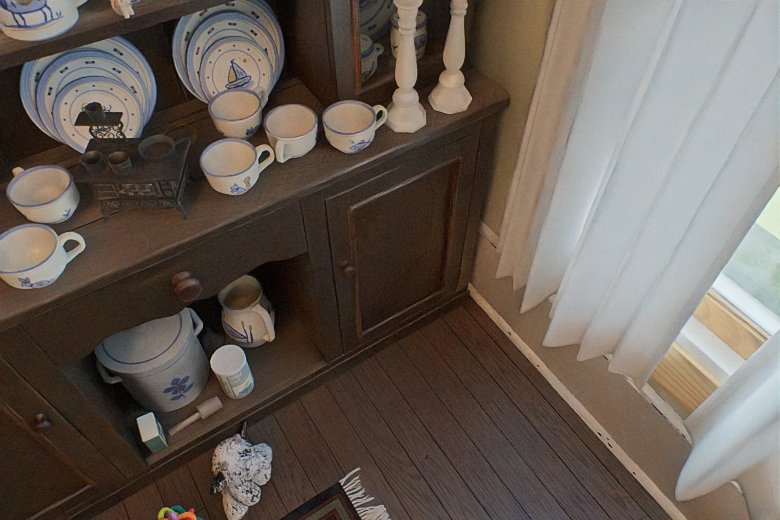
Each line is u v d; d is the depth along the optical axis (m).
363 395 1.705
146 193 1.006
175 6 0.961
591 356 1.382
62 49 0.912
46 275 0.937
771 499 1.112
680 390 1.295
